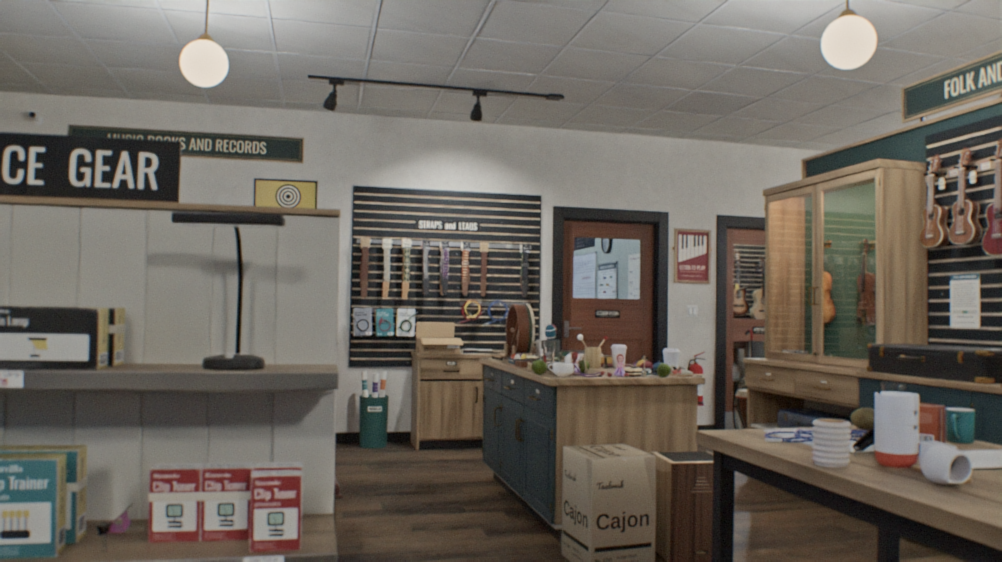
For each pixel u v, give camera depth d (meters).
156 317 1.353
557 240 7.071
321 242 1.426
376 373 6.388
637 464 3.413
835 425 1.799
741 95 5.910
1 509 1.092
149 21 4.537
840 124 6.728
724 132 7.146
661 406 3.892
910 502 1.488
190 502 1.214
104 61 5.289
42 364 1.154
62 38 4.817
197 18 4.492
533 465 4.072
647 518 3.419
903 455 1.788
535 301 7.022
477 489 4.940
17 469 1.100
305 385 1.223
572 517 3.516
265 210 1.394
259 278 1.397
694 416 3.934
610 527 3.359
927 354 3.783
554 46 4.910
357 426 6.613
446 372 6.357
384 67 5.404
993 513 1.370
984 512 1.378
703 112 6.454
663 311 7.297
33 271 1.307
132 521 1.316
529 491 4.134
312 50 5.057
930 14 4.204
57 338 1.160
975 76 4.149
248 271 1.393
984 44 4.620
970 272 4.099
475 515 4.303
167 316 1.357
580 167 7.174
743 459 2.099
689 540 3.469
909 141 4.574
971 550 1.394
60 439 1.308
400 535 3.887
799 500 4.725
